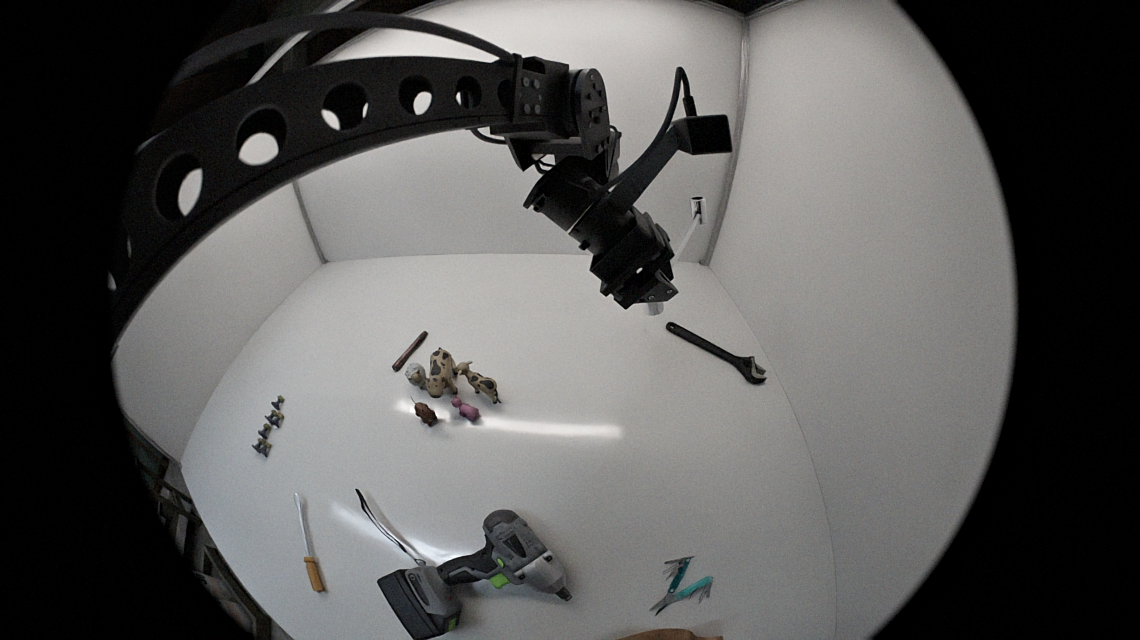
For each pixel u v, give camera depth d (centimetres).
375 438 37.6
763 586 14.6
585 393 48.8
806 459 30.8
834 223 30.1
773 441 36.1
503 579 19.8
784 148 40.0
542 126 13.5
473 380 44.2
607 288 22.0
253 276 54.1
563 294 74.1
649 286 21.8
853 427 22.3
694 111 13.4
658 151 17.1
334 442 34.6
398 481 32.0
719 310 68.6
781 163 42.7
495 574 20.1
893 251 16.5
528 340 59.9
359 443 35.9
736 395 46.0
